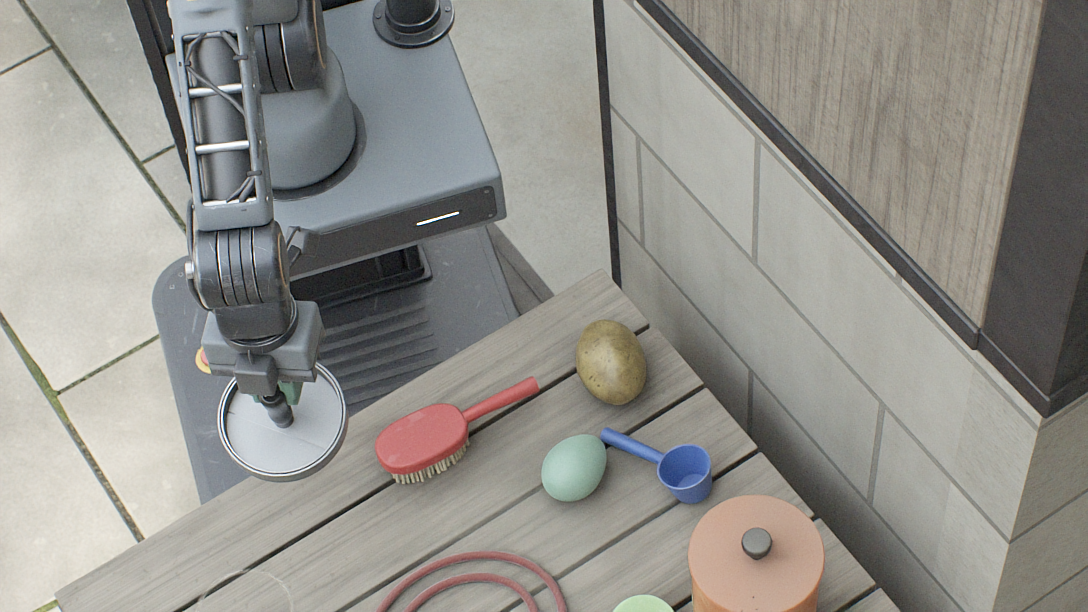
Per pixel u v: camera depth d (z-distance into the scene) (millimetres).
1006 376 1718
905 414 1939
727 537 1927
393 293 2751
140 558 2129
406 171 2173
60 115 3296
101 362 3033
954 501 1944
